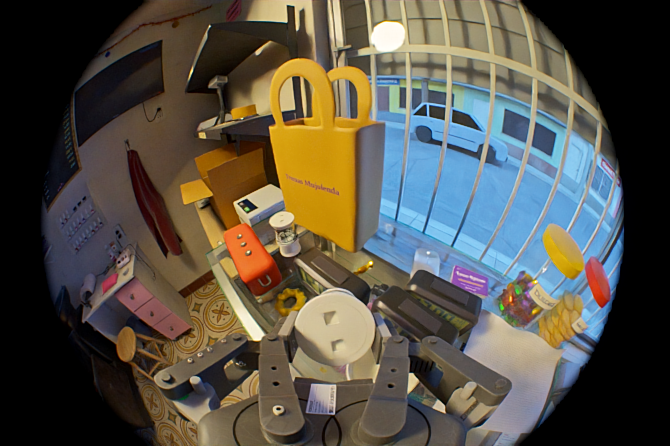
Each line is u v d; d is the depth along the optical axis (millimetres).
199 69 451
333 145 277
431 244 409
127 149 577
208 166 851
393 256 609
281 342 78
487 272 316
